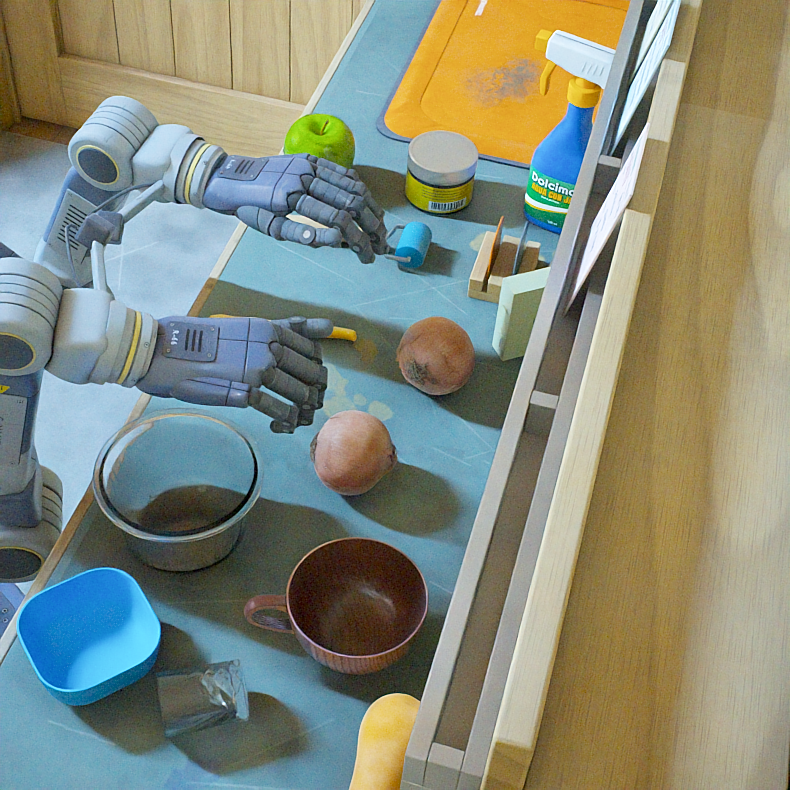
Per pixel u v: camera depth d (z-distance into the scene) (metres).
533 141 1.524
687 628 0.688
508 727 0.596
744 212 0.932
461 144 1.423
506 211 1.445
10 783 0.958
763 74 1.055
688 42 1.004
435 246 1.397
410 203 1.440
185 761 0.978
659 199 0.936
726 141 0.989
